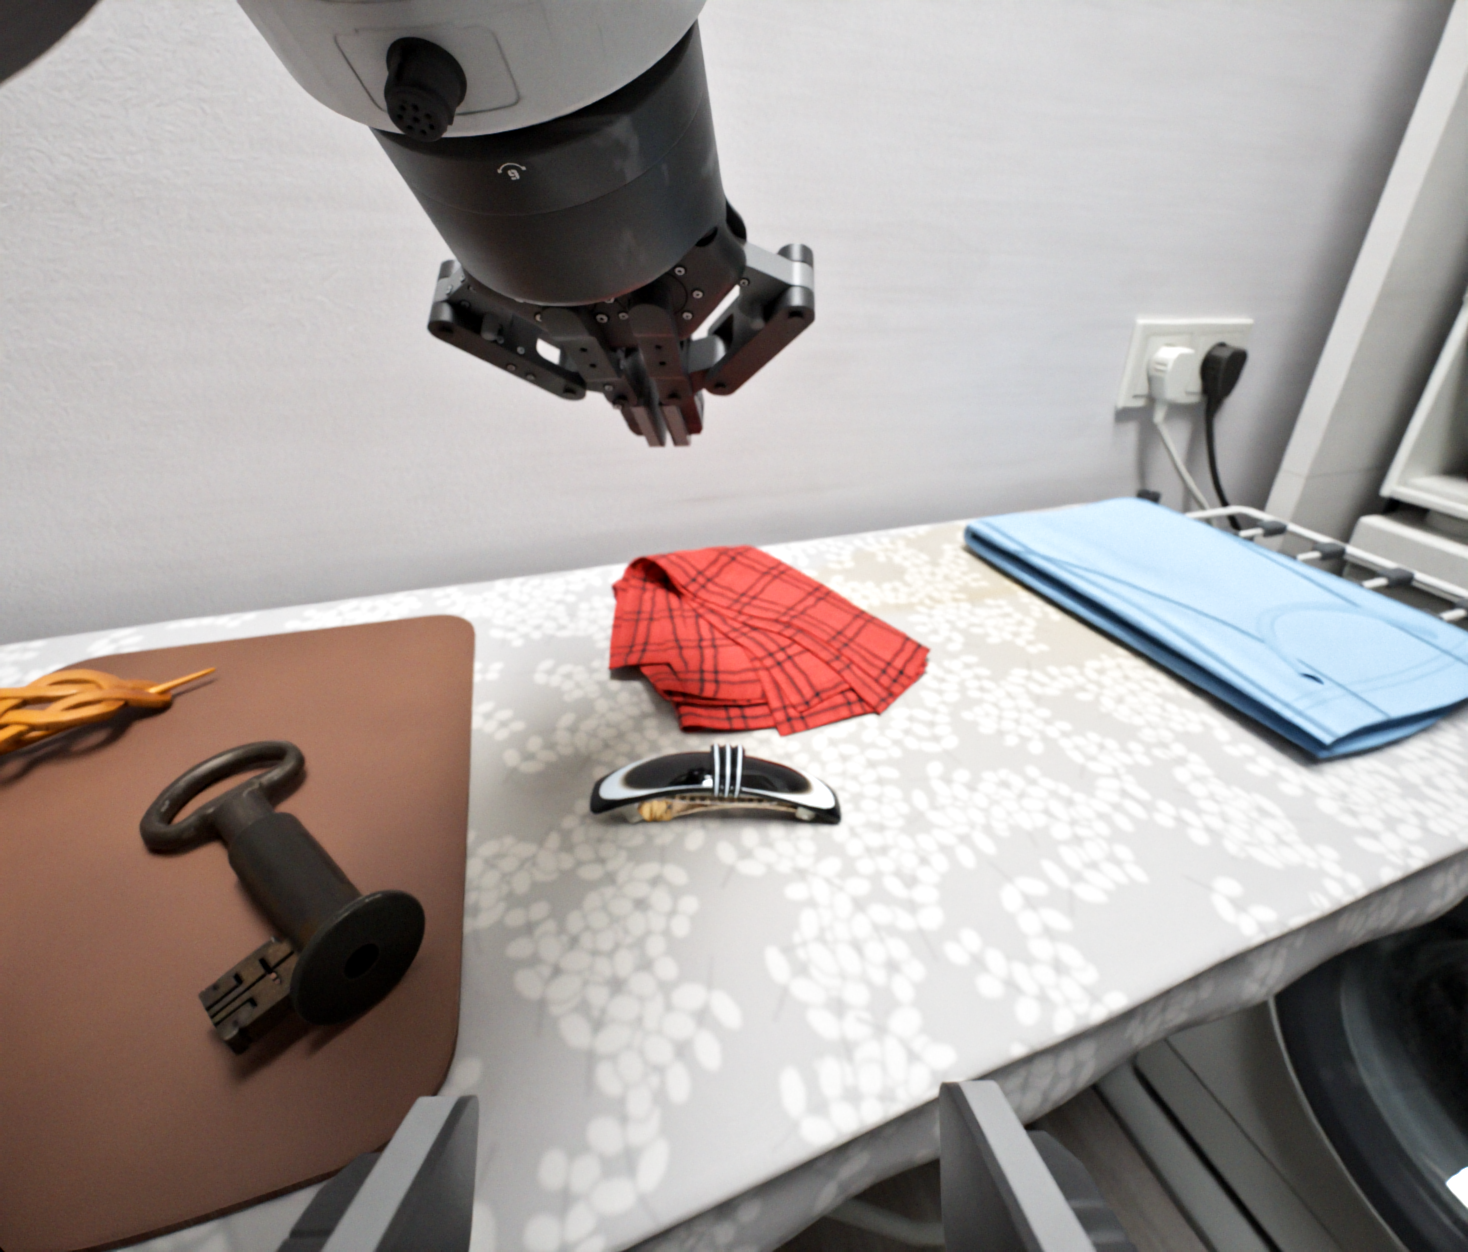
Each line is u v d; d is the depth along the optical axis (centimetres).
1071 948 24.3
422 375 43.0
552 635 40.8
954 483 62.2
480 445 45.9
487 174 13.4
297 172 37.0
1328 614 41.6
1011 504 65.8
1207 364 66.3
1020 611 45.9
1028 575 48.3
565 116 13.3
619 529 52.0
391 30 10.3
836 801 29.5
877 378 55.1
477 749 31.9
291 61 11.6
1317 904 26.5
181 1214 16.7
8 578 39.3
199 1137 18.1
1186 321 64.0
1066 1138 94.0
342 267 39.3
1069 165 53.9
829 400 54.2
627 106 13.3
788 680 35.8
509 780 30.3
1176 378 63.3
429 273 41.0
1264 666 36.4
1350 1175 69.6
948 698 37.0
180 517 41.2
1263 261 65.6
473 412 45.0
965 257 53.7
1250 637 38.8
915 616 44.7
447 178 13.7
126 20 32.6
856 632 40.1
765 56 43.1
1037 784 31.5
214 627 39.8
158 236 36.0
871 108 46.7
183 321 37.7
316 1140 18.1
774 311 21.5
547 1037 20.9
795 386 52.7
